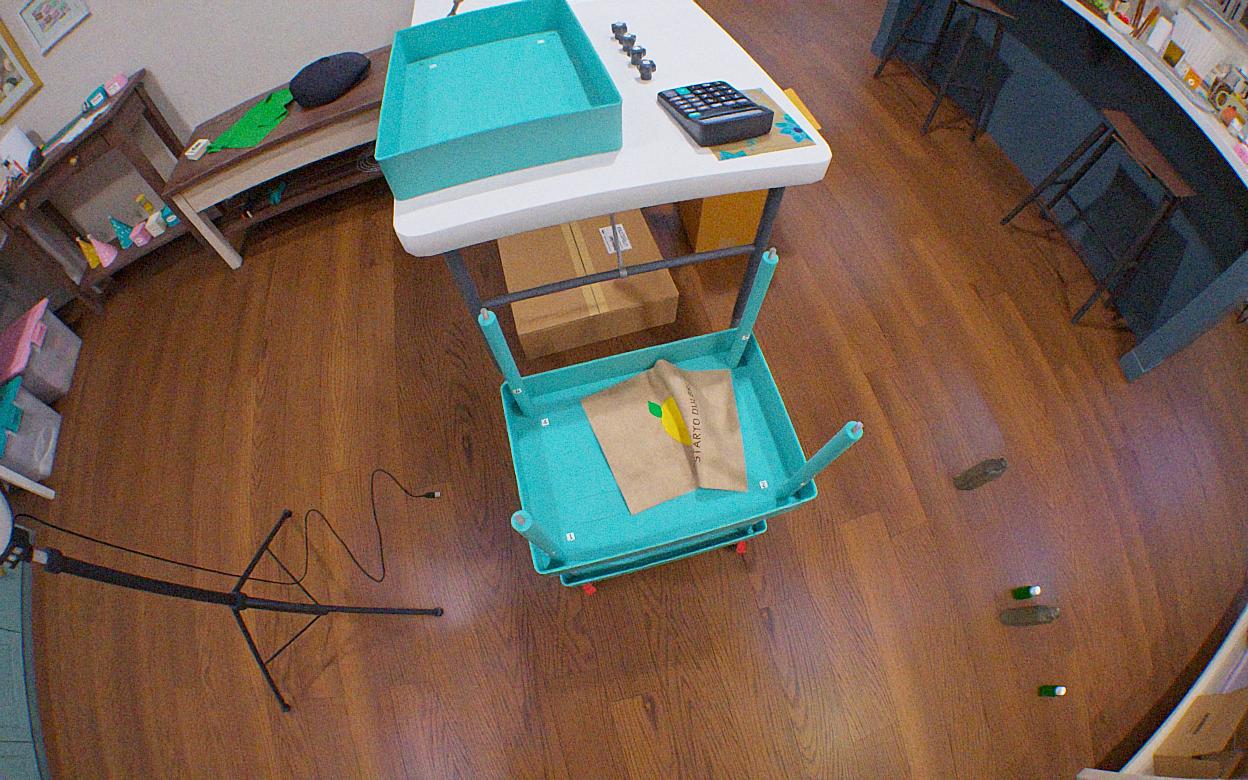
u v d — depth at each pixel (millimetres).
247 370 1350
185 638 993
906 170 1654
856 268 1436
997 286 1411
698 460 763
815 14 2308
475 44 761
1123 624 903
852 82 1939
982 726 863
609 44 744
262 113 1233
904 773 842
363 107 1184
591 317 1232
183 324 1453
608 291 1254
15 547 280
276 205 1463
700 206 1290
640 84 679
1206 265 891
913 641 980
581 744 927
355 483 1190
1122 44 775
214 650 986
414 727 938
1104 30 815
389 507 1162
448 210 569
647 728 939
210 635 1003
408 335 1374
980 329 1337
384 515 1154
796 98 1125
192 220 1278
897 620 1005
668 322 1356
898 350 1309
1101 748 753
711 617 1039
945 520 1098
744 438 817
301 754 888
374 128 1287
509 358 666
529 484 795
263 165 1239
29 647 873
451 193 583
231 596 705
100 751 784
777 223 1517
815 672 971
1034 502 1096
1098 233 1287
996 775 796
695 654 1006
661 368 828
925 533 1089
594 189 574
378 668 995
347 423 1262
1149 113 920
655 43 743
